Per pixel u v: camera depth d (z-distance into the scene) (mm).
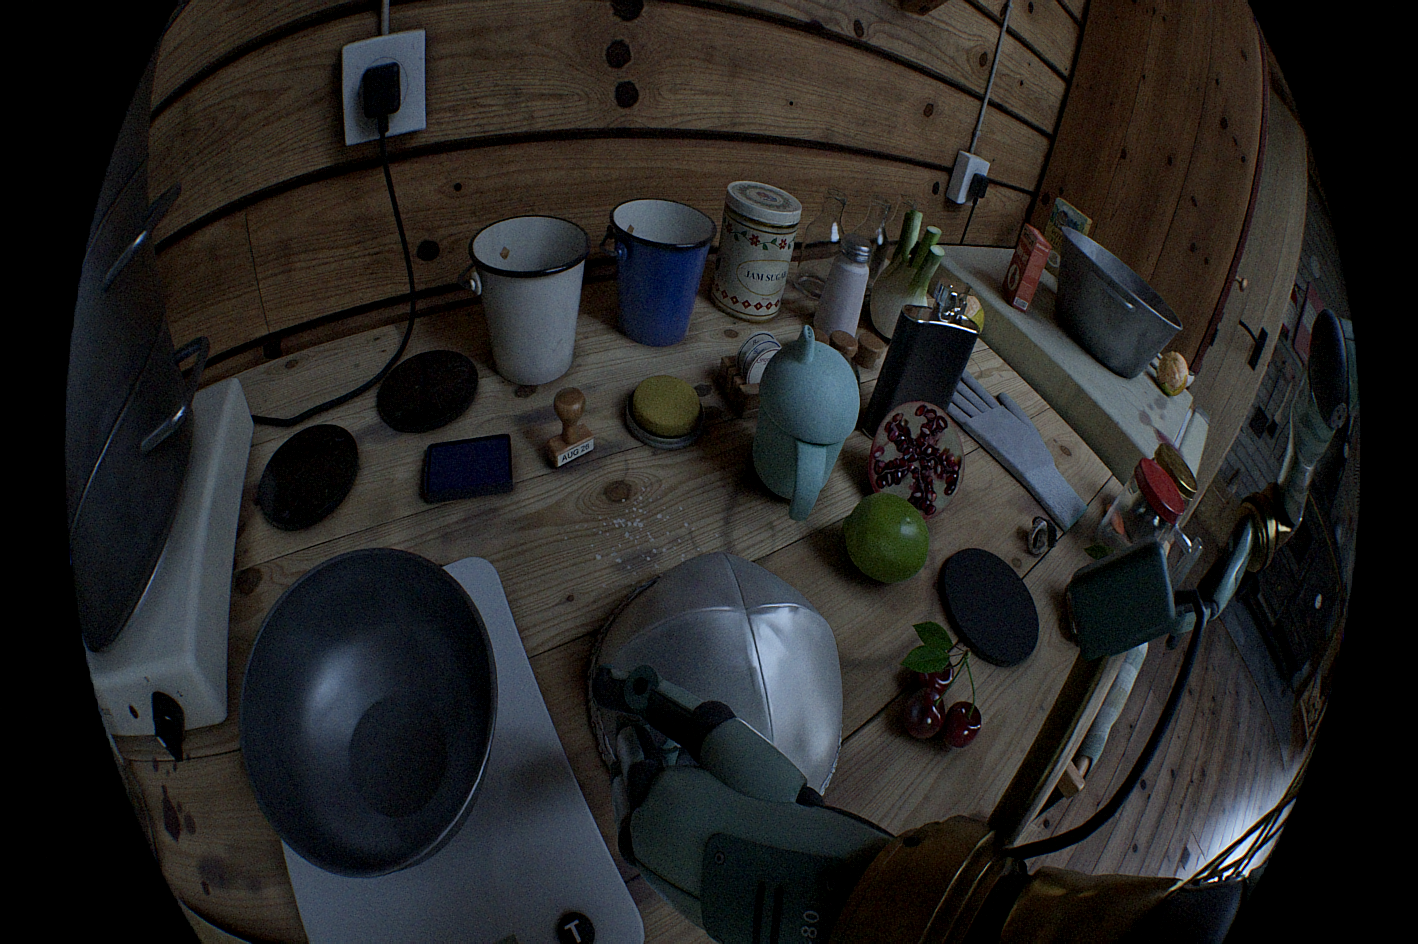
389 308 497
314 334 451
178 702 153
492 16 387
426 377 428
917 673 316
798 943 100
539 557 341
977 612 367
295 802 154
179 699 153
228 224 321
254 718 153
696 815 125
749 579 277
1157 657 1377
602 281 632
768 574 291
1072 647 364
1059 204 902
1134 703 1238
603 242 492
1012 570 404
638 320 518
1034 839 952
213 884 116
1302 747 860
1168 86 639
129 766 100
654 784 137
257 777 134
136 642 135
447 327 498
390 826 185
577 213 562
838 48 601
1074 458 565
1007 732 306
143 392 148
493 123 451
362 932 148
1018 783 92
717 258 600
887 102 695
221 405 274
